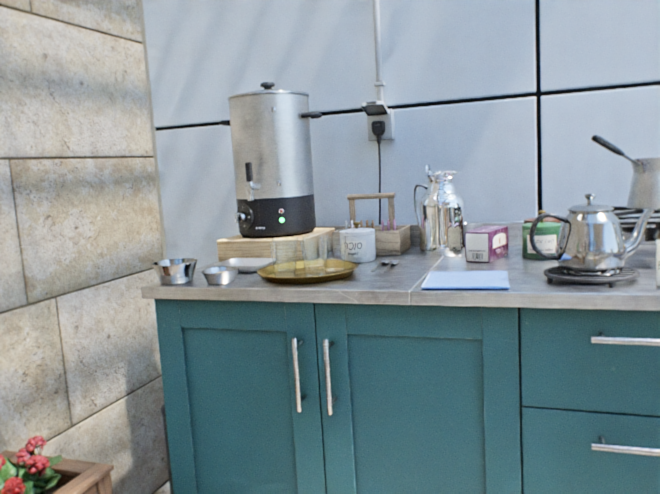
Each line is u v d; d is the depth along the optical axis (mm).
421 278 1349
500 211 1819
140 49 2132
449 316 1234
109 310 1966
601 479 1179
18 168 1634
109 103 1977
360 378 1330
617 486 1171
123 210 2037
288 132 1658
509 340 1200
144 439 2130
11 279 1609
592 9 1659
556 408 1197
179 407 1498
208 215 2162
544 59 1718
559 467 1203
